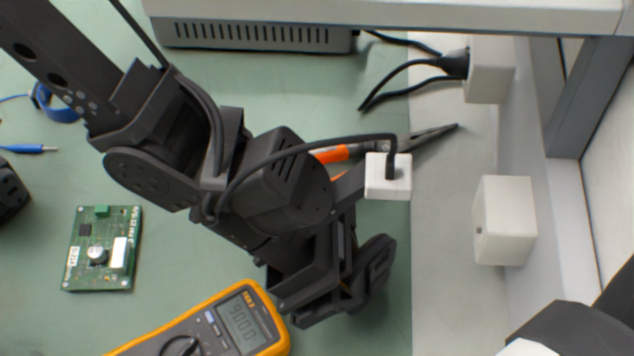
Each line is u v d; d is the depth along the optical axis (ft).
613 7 1.390
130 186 1.706
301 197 1.659
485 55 2.331
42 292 2.281
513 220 1.985
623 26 1.423
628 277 0.477
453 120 2.707
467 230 2.441
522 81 2.212
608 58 1.583
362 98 2.751
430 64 2.436
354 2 1.399
